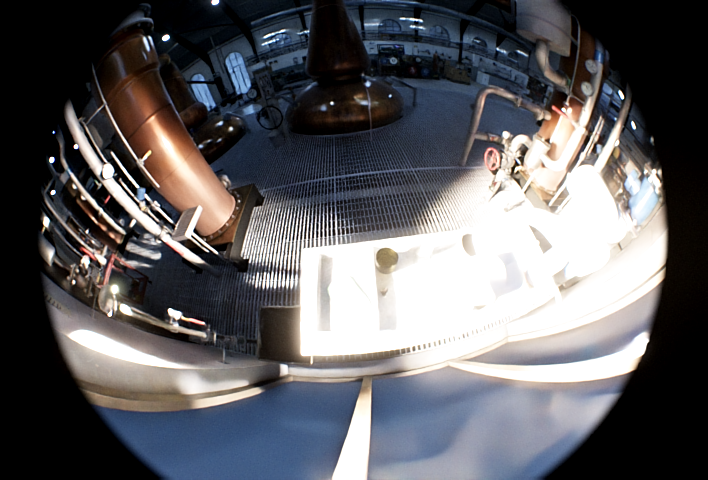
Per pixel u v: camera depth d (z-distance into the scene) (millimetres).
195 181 1140
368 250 671
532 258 570
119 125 342
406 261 670
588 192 122
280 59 6884
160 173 835
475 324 498
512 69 5591
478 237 266
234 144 3534
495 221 242
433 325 526
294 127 3148
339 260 697
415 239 718
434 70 5841
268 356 786
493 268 201
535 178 1359
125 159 2441
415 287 383
